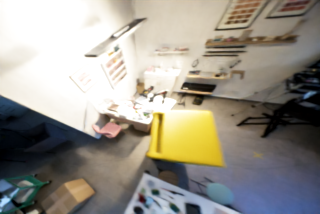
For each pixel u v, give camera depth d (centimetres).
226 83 219.1
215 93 252.5
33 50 86.3
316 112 140.6
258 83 197.1
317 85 131.7
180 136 94.8
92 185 197.6
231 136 204.3
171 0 138.0
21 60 82.9
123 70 204.3
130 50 202.9
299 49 139.2
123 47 181.3
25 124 333.4
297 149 174.6
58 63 106.2
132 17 167.9
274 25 127.9
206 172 178.2
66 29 99.4
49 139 198.5
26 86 92.6
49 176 222.2
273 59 157.7
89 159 228.3
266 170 166.0
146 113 178.6
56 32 94.0
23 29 76.8
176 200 109.2
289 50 143.2
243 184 161.3
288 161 167.6
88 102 167.2
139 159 209.8
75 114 155.0
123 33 94.3
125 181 191.7
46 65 98.4
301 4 109.0
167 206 107.8
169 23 160.5
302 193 145.2
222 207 100.5
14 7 69.4
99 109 200.9
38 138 226.4
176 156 85.8
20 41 78.1
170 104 191.6
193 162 81.2
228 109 238.8
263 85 197.3
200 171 180.5
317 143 174.4
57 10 88.1
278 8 115.8
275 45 143.4
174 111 111.8
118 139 244.0
